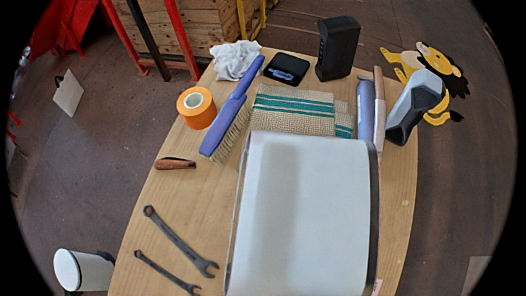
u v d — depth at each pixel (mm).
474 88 1710
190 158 516
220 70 611
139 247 426
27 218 1294
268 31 2066
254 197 235
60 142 1666
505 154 1325
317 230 224
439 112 1564
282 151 260
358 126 495
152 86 1839
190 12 1286
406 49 1943
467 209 1186
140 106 1749
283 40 1991
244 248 213
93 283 880
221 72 584
